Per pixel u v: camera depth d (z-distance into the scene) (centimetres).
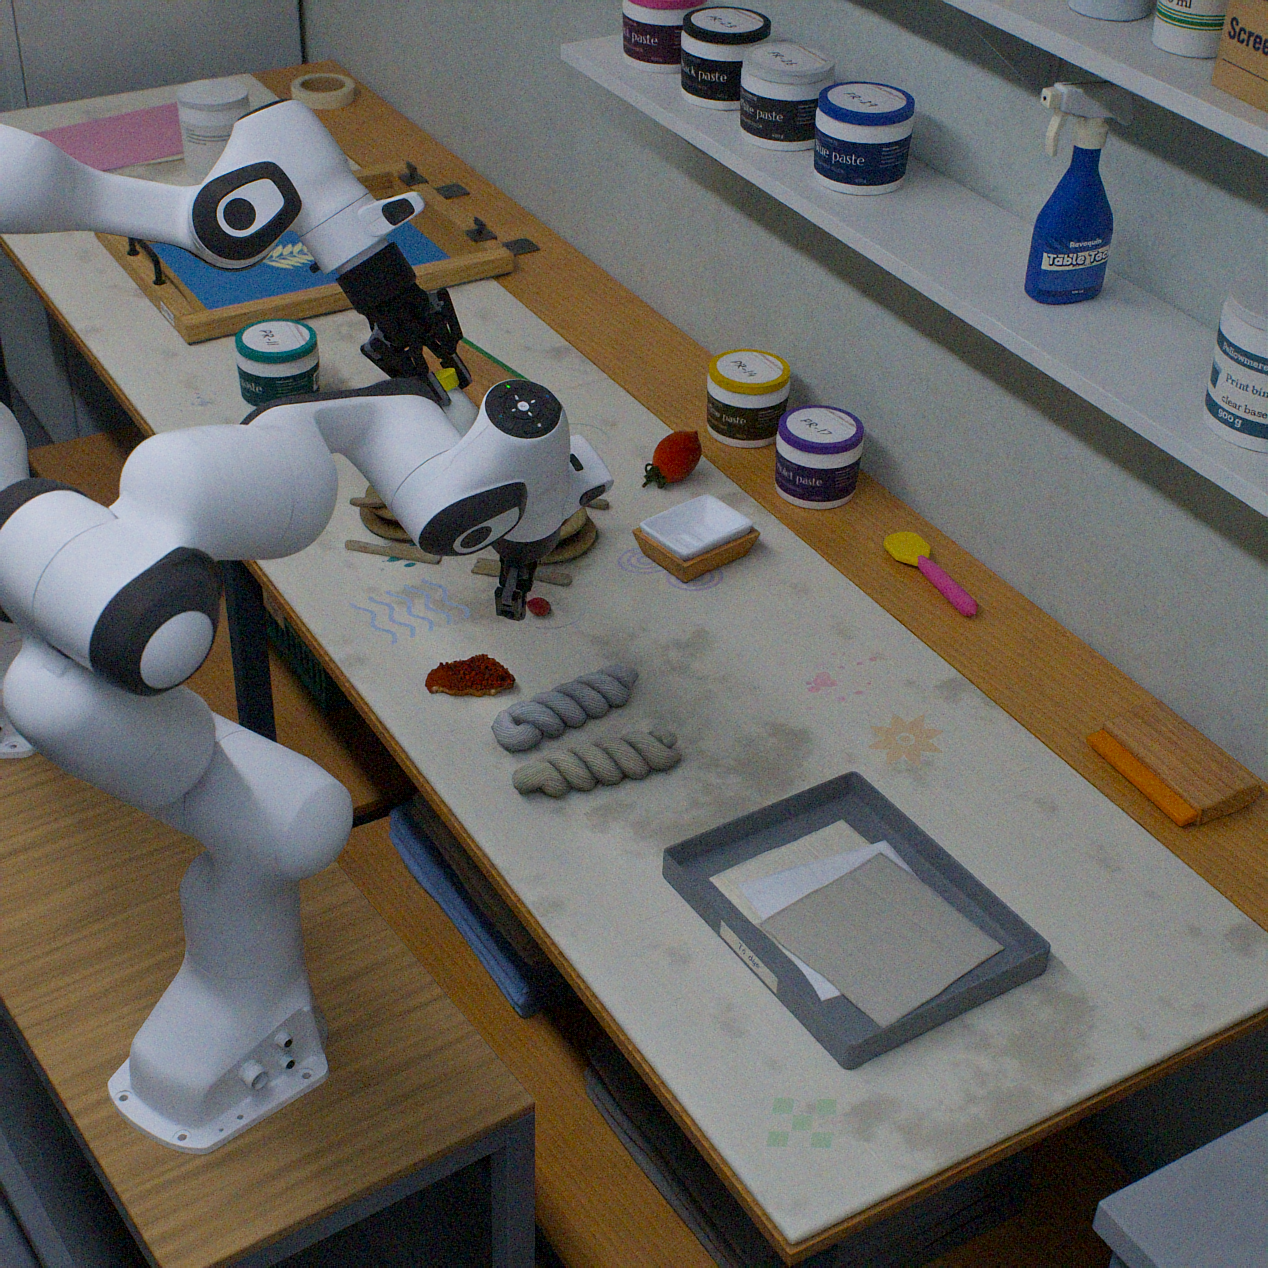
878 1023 179.2
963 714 217.6
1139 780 206.9
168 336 281.9
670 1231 237.7
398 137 344.7
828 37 240.1
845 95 221.0
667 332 288.9
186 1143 187.6
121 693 155.8
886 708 218.0
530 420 178.0
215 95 319.7
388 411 180.7
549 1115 251.4
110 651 145.6
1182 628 215.4
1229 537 205.3
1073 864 198.4
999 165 219.8
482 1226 263.7
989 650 227.6
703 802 203.9
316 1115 192.0
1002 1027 180.1
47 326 386.6
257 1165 186.9
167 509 151.1
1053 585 232.7
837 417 251.0
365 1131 190.7
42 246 304.1
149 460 151.8
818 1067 175.4
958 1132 170.0
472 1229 263.2
